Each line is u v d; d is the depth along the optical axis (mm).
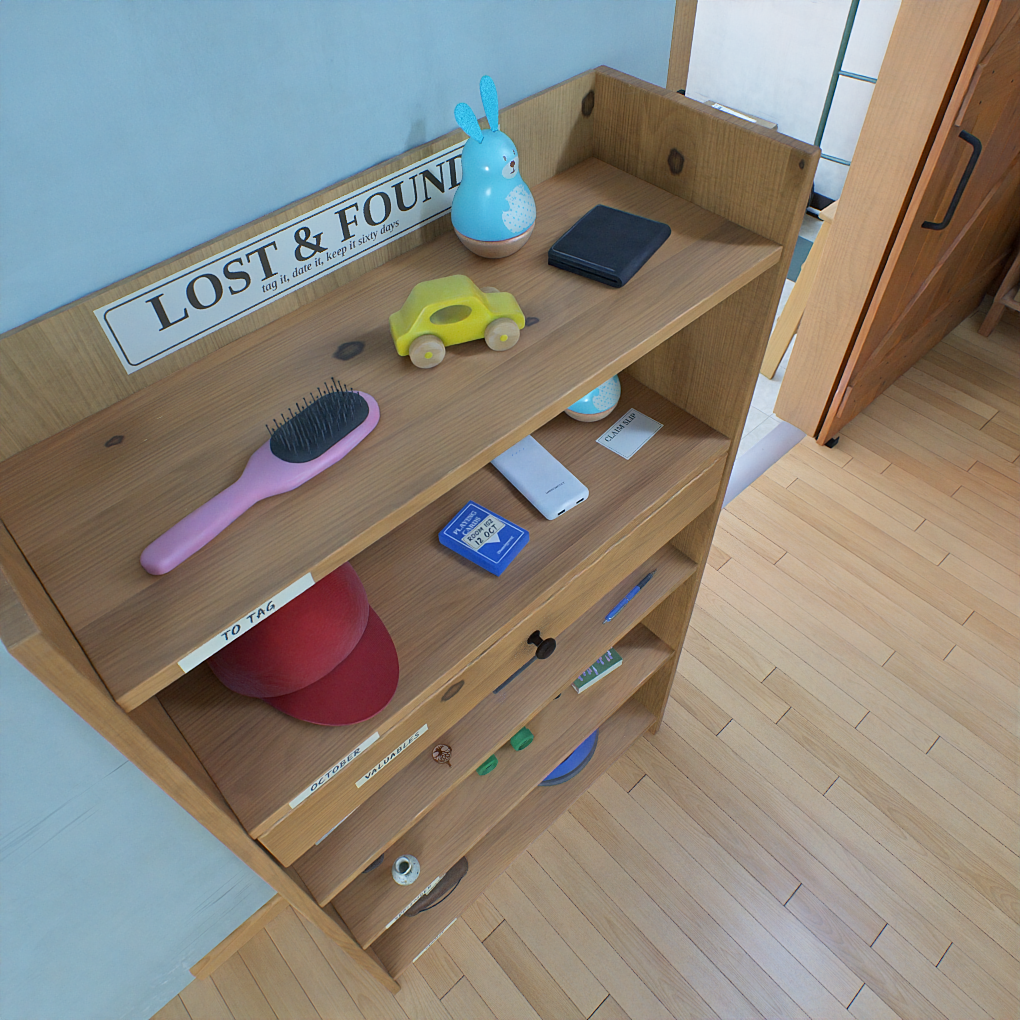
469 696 932
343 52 684
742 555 2171
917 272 2056
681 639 1492
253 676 805
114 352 683
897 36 1639
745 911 1607
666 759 1814
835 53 2814
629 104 879
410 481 635
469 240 798
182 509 625
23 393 648
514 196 772
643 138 890
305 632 792
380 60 712
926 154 1753
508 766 1392
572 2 825
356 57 694
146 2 561
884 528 2212
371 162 767
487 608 905
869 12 2656
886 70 1692
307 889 989
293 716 820
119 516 623
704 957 1557
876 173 1832
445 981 1547
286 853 831
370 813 1055
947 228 2018
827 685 1916
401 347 709
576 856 1687
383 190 780
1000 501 2258
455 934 1599
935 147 1680
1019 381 2571
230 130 654
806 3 2794
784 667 1951
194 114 627
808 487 2317
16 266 601
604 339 740
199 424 687
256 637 783
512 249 806
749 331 930
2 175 561
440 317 712
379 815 1053
